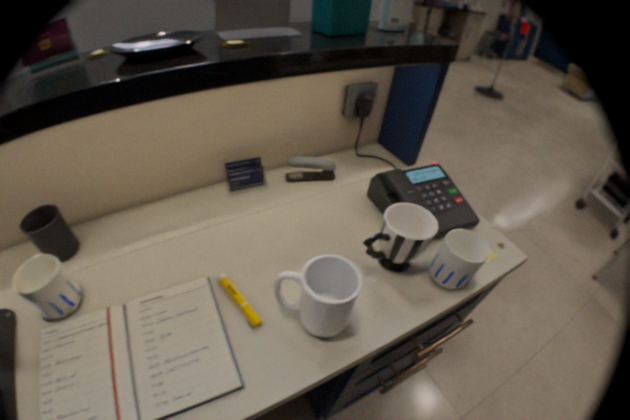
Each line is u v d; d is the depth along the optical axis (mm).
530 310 1394
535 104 3388
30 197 530
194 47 457
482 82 3727
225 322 488
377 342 474
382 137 866
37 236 488
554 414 1057
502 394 1125
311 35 528
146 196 664
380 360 630
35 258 449
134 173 612
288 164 728
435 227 498
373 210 686
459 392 1134
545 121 3038
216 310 493
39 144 477
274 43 478
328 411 883
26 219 505
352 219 663
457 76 3790
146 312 483
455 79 3688
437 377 1176
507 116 2995
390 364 723
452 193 668
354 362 457
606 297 1450
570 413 1051
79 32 569
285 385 426
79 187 572
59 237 520
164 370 423
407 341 636
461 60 4367
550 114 3221
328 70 493
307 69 475
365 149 864
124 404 387
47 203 557
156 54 408
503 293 1459
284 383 428
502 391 1133
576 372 1172
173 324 472
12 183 493
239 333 476
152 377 414
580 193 2118
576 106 3667
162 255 576
